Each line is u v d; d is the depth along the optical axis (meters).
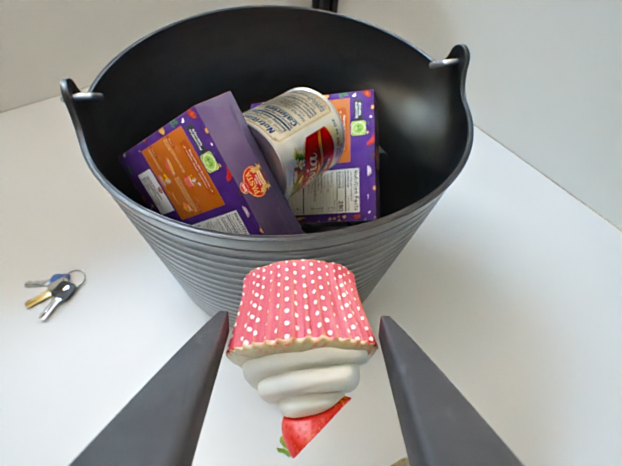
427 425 0.133
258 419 0.418
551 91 0.592
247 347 0.175
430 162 0.429
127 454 0.119
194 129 0.299
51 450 0.394
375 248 0.321
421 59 0.434
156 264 0.525
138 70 0.428
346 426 0.418
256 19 0.477
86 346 0.457
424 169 0.441
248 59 0.502
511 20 0.597
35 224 0.556
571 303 0.515
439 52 0.723
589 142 0.578
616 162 0.559
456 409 0.140
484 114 0.701
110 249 0.536
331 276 0.191
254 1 0.819
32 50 0.663
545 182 0.645
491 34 0.631
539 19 0.564
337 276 0.193
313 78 0.520
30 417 0.410
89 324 0.473
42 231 0.549
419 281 0.526
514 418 0.429
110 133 0.394
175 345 0.462
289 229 0.333
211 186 0.321
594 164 0.584
